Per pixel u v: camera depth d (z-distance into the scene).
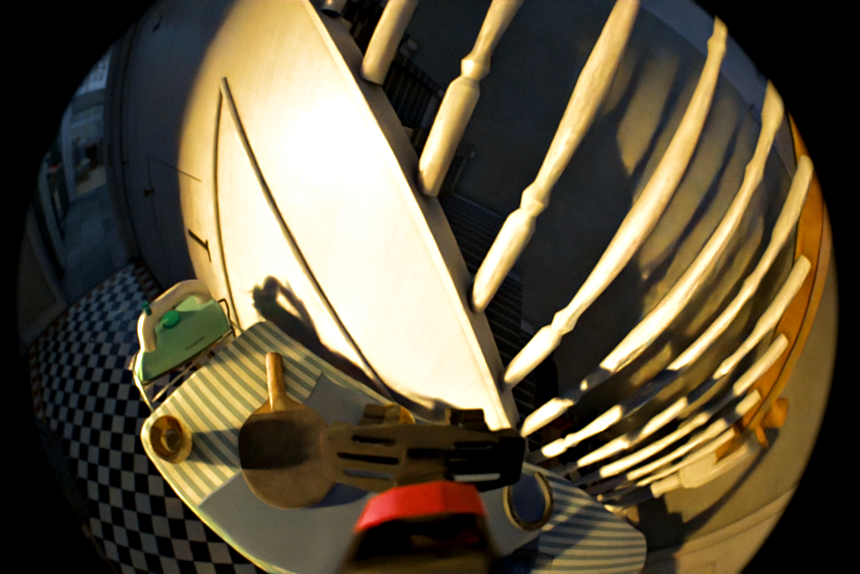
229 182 0.317
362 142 0.220
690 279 0.169
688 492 0.578
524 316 1.237
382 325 0.360
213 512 0.161
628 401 0.291
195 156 0.313
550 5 0.356
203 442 0.225
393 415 0.220
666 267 0.786
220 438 0.244
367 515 0.083
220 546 0.415
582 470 1.287
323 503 0.247
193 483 0.174
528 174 0.866
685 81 0.288
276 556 0.159
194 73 0.187
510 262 0.249
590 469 1.304
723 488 0.356
